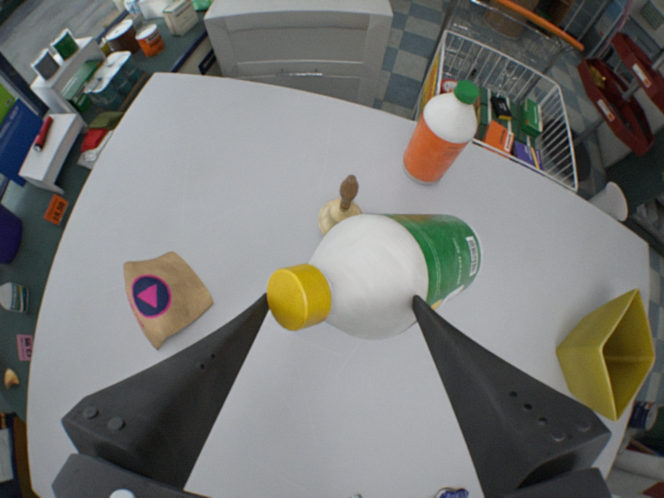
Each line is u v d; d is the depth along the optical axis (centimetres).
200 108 59.6
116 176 55.2
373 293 16.3
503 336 47.3
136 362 45.3
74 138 85.3
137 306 41.4
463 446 41.8
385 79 175.5
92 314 47.2
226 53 111.6
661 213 128.5
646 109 105.7
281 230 52.2
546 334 47.2
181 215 52.8
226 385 10.0
